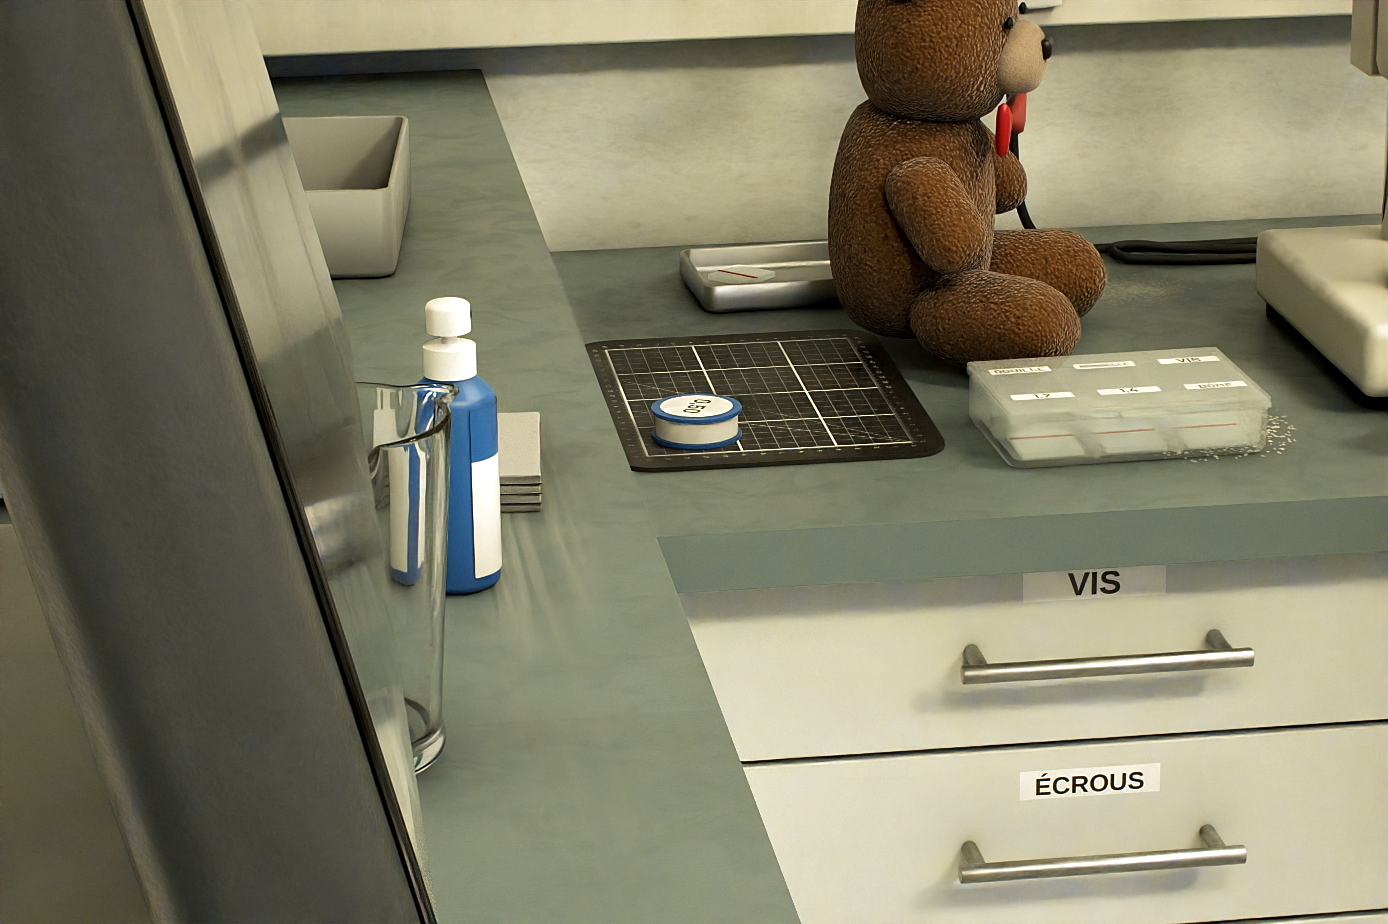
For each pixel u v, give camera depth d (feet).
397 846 0.938
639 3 7.237
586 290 7.206
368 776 0.920
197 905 0.902
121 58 0.844
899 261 6.556
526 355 5.372
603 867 3.623
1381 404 6.370
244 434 0.878
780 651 6.000
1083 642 6.069
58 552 0.871
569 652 4.197
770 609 5.975
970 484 6.008
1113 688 6.103
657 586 4.407
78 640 0.882
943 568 5.859
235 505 0.875
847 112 7.534
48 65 0.831
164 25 0.913
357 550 1.089
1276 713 6.159
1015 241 6.828
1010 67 6.516
